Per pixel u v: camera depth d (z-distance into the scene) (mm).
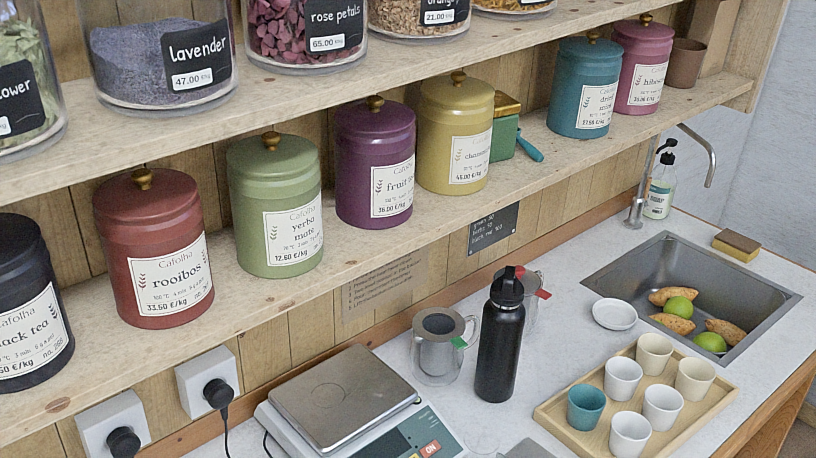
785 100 2169
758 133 2267
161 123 718
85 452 1041
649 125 1376
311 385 1208
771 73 2173
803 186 2218
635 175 1850
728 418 1292
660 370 1356
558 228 1697
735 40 1598
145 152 688
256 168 860
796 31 2079
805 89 2115
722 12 1513
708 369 1318
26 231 733
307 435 1120
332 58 834
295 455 1142
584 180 1683
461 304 1540
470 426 1258
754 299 1667
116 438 1002
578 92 1270
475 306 1535
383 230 1042
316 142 1083
